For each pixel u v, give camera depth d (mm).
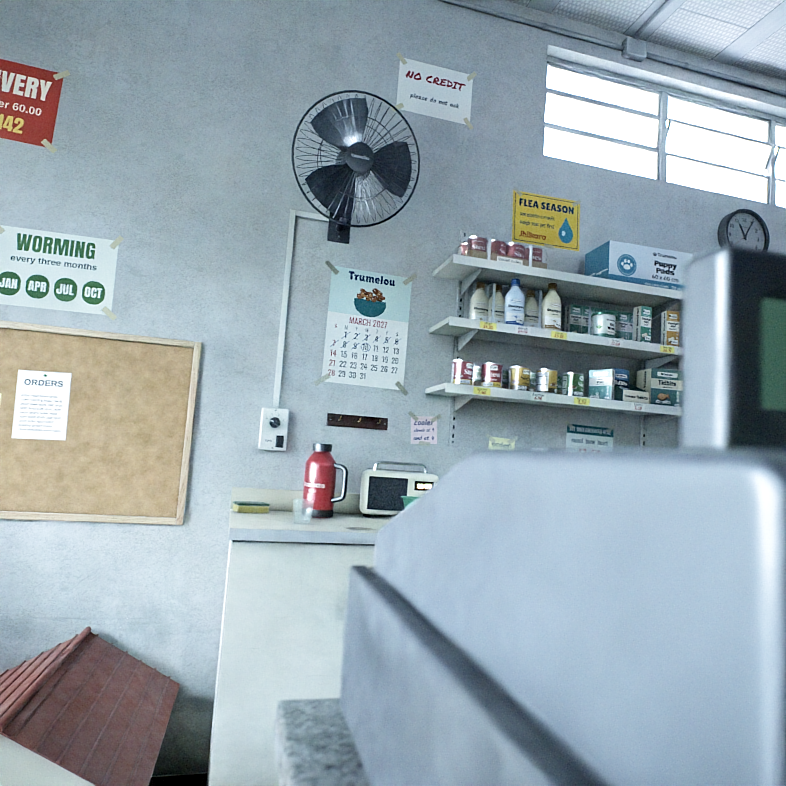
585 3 2394
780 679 104
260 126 2100
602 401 2102
